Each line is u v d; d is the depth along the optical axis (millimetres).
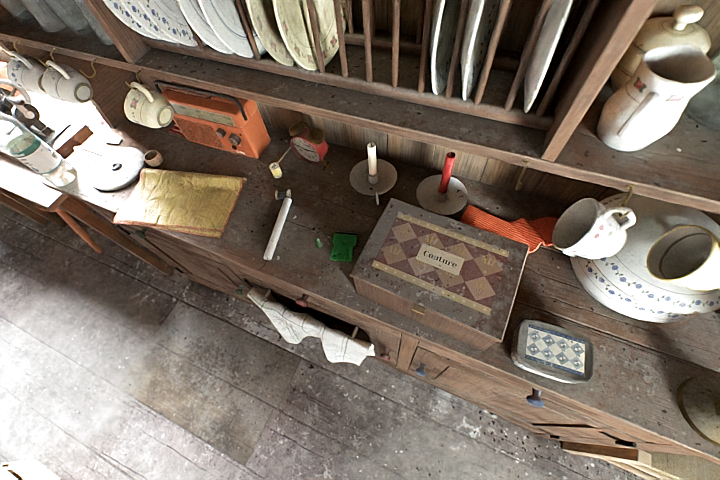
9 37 778
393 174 909
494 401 1100
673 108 385
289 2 472
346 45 632
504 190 864
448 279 624
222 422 1440
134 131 1112
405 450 1333
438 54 483
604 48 321
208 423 1443
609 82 519
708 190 409
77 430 1475
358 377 1484
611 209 433
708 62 371
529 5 518
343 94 561
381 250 667
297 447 1370
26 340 1709
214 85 611
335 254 814
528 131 483
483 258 639
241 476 1336
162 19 560
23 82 799
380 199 885
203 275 1463
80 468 1401
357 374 1490
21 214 2148
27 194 1190
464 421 1364
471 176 879
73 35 745
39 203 1163
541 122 461
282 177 953
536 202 838
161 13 558
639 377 627
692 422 578
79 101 790
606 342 662
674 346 648
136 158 1023
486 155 486
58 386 1578
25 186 1211
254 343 1599
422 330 705
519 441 1314
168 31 571
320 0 538
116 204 957
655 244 489
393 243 673
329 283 777
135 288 1806
